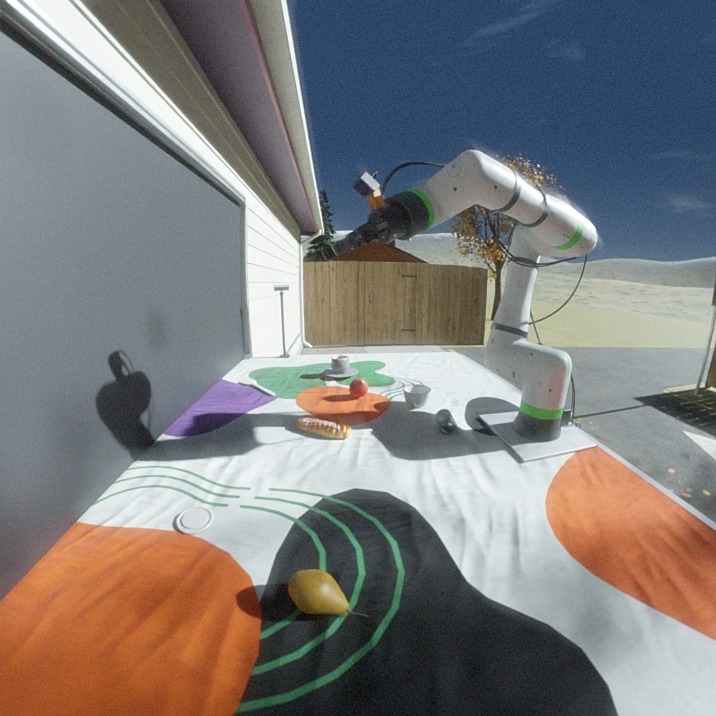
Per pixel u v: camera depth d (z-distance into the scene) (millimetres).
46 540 311
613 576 304
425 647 264
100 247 492
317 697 206
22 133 245
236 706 185
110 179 479
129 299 623
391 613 316
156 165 647
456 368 1481
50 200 334
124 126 475
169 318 840
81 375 458
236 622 287
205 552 398
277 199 3127
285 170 2408
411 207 534
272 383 1261
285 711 188
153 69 614
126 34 454
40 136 278
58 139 314
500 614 294
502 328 851
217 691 197
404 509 532
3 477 260
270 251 2901
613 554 343
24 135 250
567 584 315
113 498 477
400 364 1557
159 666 207
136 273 644
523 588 328
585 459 628
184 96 849
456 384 1242
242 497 550
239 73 991
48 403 367
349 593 350
